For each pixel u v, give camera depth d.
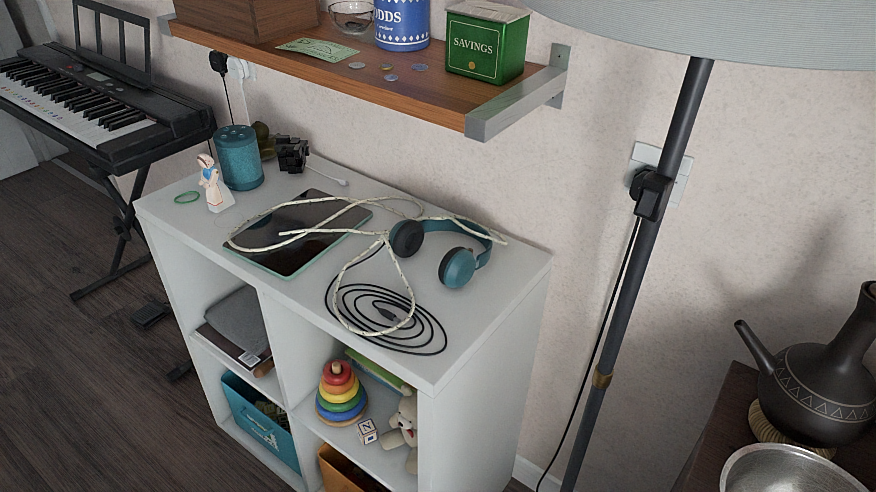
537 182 0.974
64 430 1.571
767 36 0.335
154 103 1.359
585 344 1.097
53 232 2.312
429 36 0.914
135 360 1.777
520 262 0.990
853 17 0.322
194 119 1.329
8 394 1.664
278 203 1.128
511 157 0.981
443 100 0.737
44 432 1.565
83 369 1.744
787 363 0.702
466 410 0.932
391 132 1.132
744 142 0.738
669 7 0.350
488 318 0.877
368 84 0.779
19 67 1.580
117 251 1.869
